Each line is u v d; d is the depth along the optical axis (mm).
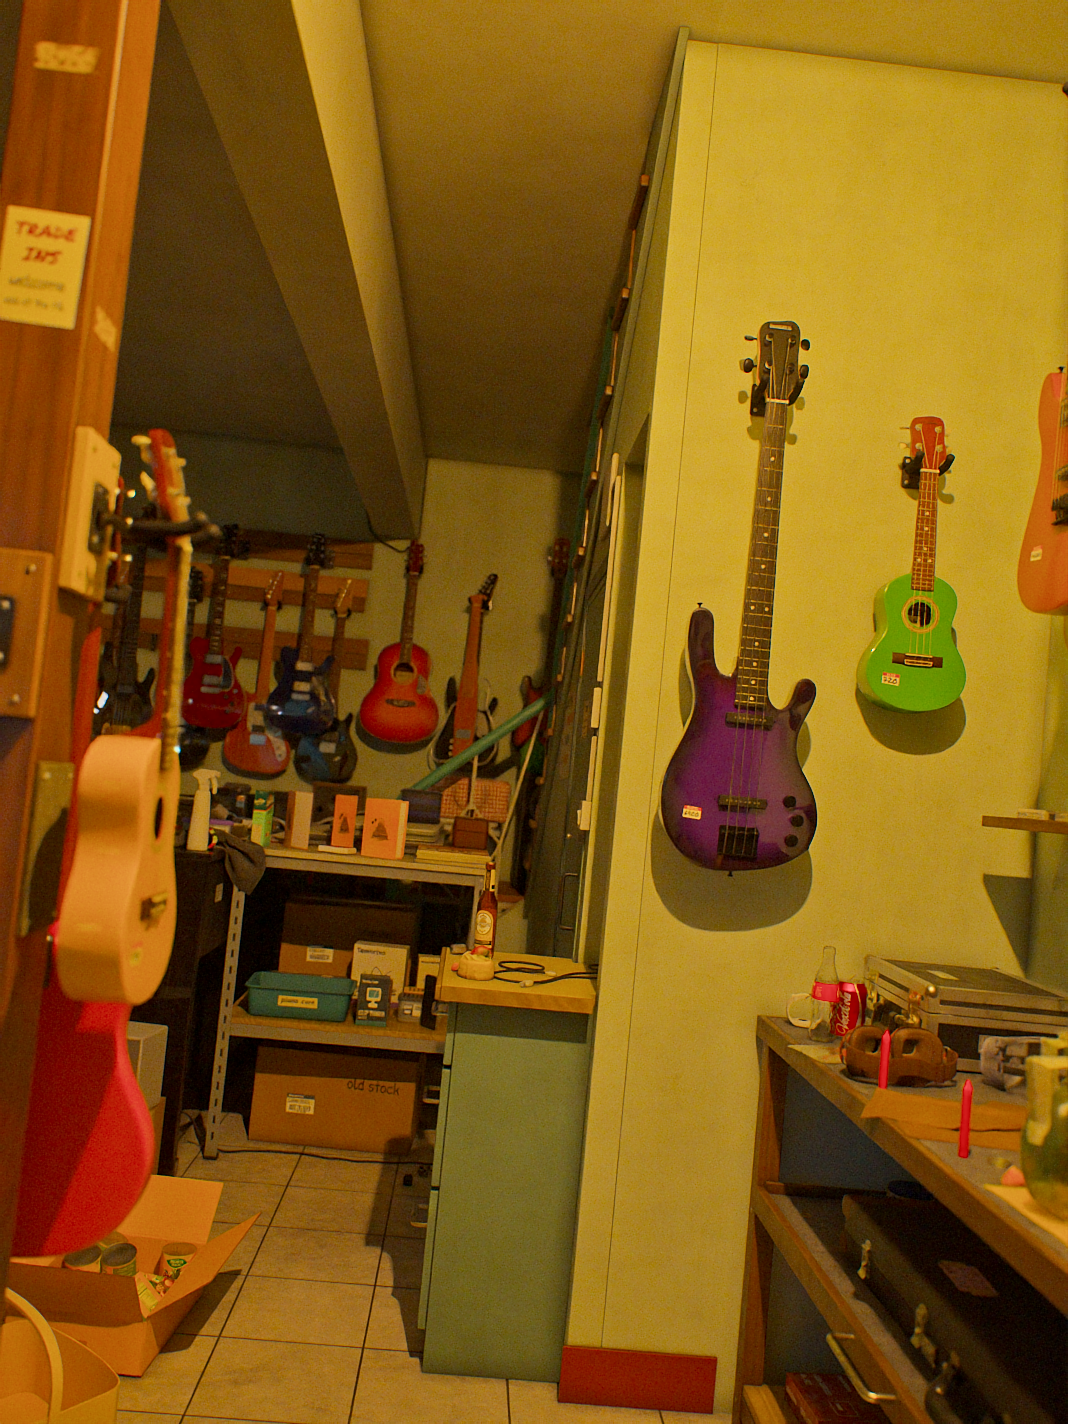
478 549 6035
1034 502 1918
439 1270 2418
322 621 5980
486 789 5441
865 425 2484
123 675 5576
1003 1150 1563
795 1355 2372
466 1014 2448
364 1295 2731
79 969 1158
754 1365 2283
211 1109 3546
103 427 1316
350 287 2932
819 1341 2376
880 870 2434
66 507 1228
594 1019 2433
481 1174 2432
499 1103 2441
